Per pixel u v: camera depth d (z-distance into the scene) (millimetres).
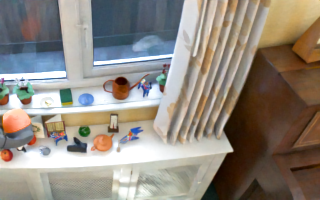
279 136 1037
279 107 1043
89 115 1500
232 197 1402
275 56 1121
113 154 1357
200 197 1569
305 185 972
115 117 1423
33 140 1445
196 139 1339
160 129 1321
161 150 1328
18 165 1370
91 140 1452
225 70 1063
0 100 1484
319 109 919
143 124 1487
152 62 1497
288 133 994
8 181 1543
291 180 981
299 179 997
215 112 1239
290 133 994
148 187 1513
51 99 1514
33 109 1477
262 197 1377
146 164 1334
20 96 1449
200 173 1398
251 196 1364
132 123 1506
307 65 1040
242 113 1332
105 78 1532
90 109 1428
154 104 1391
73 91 1556
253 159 1220
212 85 1176
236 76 1142
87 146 1423
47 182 1502
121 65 1514
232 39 995
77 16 1329
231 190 1417
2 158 1367
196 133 1339
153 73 1503
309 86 948
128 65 1512
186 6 965
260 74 1178
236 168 1375
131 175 1405
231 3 917
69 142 1460
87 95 1504
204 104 1177
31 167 1353
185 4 969
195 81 1075
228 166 1463
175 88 1138
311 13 1107
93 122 1533
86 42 1361
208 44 1024
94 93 1521
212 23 926
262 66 1162
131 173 1382
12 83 1595
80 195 1778
